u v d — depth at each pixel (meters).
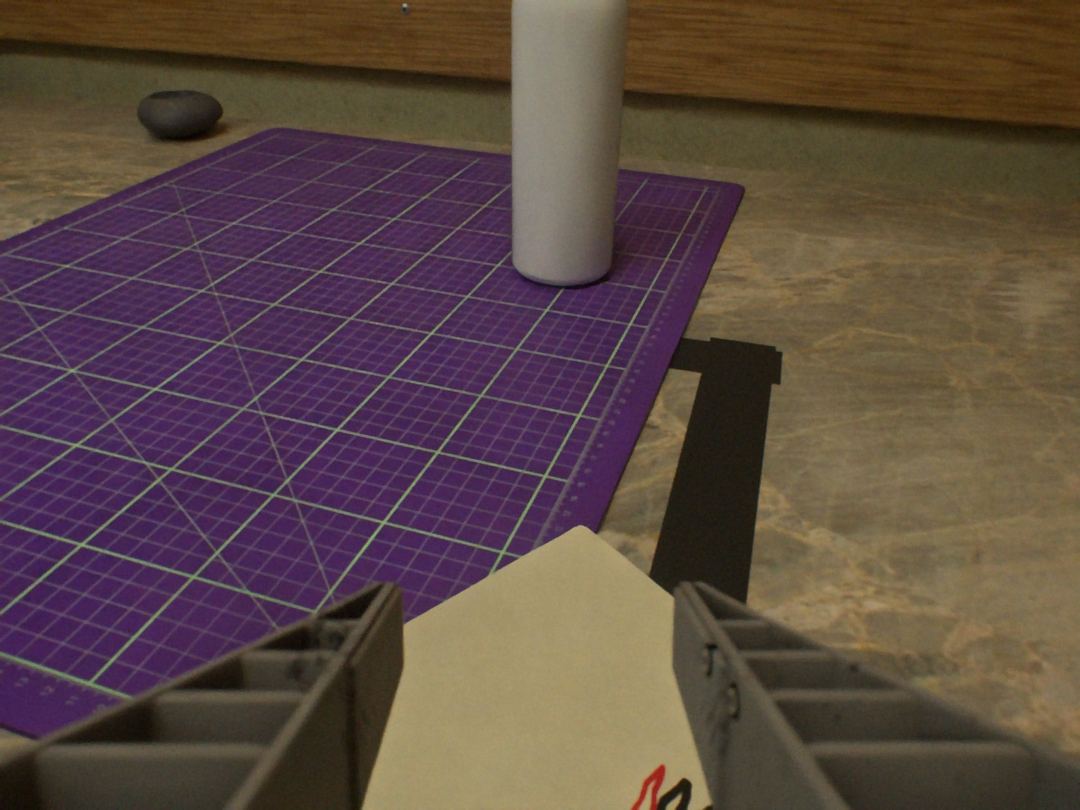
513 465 0.365
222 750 0.082
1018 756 0.082
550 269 0.506
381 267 0.537
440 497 0.345
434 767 0.241
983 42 0.697
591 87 0.451
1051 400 0.427
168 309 0.480
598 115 0.461
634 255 0.563
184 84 0.929
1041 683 0.277
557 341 0.460
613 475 0.360
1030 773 0.083
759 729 0.093
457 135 0.879
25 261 0.531
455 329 0.468
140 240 0.564
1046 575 0.320
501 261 0.549
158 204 0.622
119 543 0.317
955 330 0.490
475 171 0.706
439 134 0.883
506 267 0.541
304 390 0.411
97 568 0.306
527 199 0.491
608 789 0.240
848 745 0.084
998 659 0.285
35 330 0.456
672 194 0.670
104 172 0.692
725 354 0.458
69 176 0.681
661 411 0.410
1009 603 0.307
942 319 0.502
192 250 0.552
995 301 0.525
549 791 0.238
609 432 0.387
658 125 0.821
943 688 0.275
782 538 0.334
